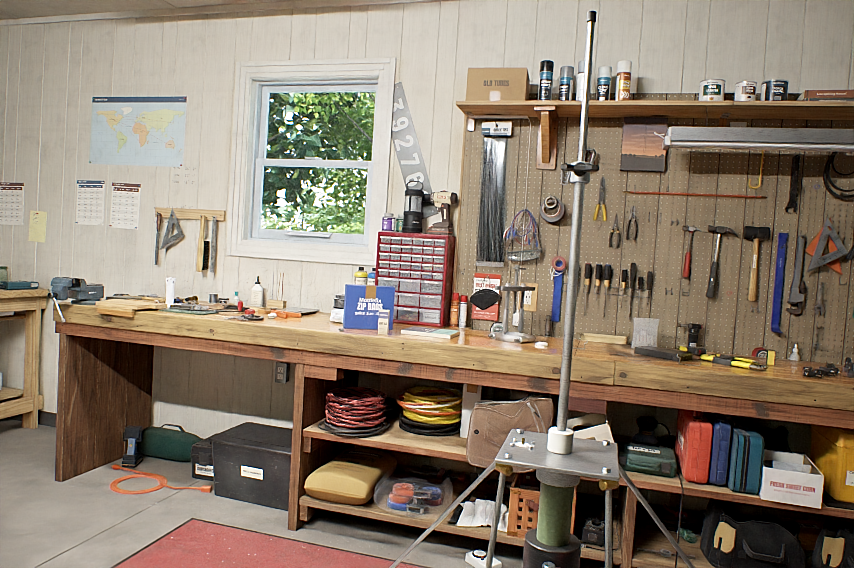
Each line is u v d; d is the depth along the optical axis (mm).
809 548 2593
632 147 2987
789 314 2852
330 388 3072
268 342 2799
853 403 2181
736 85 2725
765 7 2869
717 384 2302
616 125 3039
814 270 2820
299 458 2800
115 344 3476
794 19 2837
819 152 2825
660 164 2955
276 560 2535
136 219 3843
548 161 3093
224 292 3687
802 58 2833
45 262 4050
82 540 2593
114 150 3876
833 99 2593
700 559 2461
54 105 3999
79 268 3975
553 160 3106
